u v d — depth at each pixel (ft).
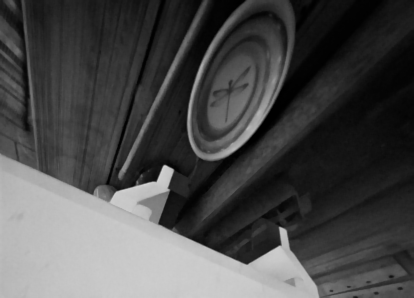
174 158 0.646
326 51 0.435
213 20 0.371
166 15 0.357
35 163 2.676
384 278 0.876
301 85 0.491
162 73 0.434
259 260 0.244
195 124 0.519
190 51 0.407
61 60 0.391
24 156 2.559
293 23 0.353
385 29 0.363
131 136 0.556
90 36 0.367
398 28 0.349
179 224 0.970
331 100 0.410
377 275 0.896
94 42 0.375
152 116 0.488
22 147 2.449
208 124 0.535
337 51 0.428
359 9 0.381
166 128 0.550
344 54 0.416
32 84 0.419
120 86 0.445
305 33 0.408
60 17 0.341
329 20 0.395
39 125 0.494
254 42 0.392
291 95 0.510
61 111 0.473
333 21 0.398
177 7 0.350
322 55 0.441
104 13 0.344
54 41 0.366
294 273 0.202
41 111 0.467
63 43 0.370
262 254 0.237
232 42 0.386
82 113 0.484
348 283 0.984
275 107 0.533
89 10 0.339
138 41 0.383
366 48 0.385
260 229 0.231
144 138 0.541
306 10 0.378
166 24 0.367
